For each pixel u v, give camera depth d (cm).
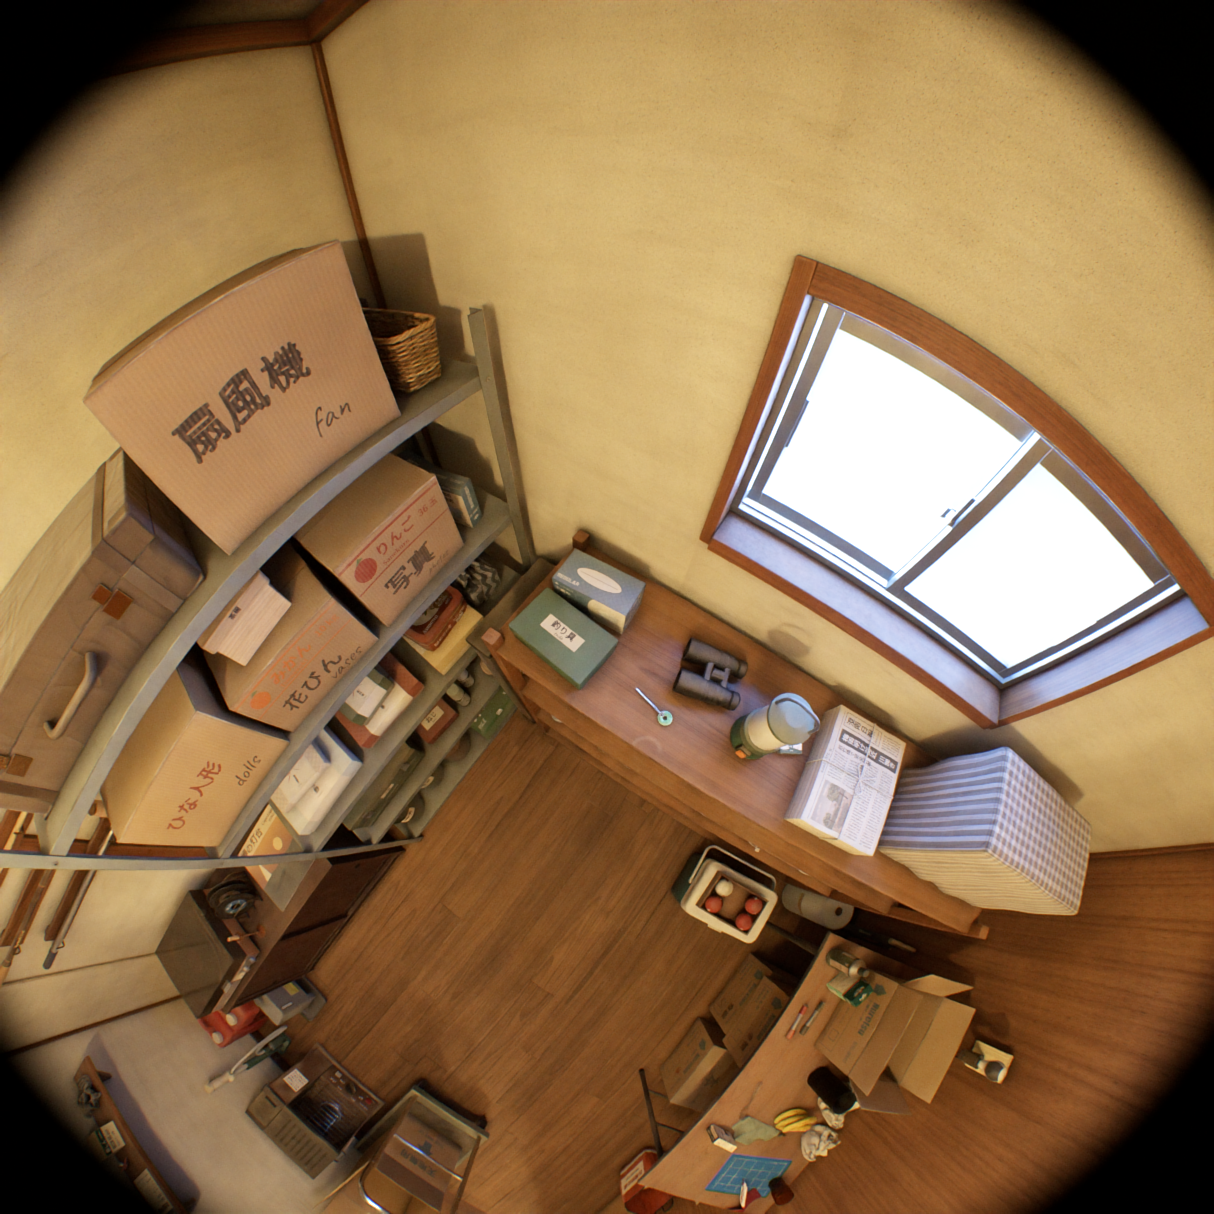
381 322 61.9
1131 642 29.0
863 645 74.1
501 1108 101.7
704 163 26.3
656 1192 65.6
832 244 27.4
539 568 128.5
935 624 65.5
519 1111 101.6
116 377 17.6
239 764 58.4
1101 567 32.1
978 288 20.7
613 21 12.7
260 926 90.4
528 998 138.9
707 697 83.6
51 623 19.7
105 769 27.8
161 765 39.9
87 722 26.9
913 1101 44.8
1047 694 46.3
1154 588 24.3
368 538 67.9
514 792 191.9
